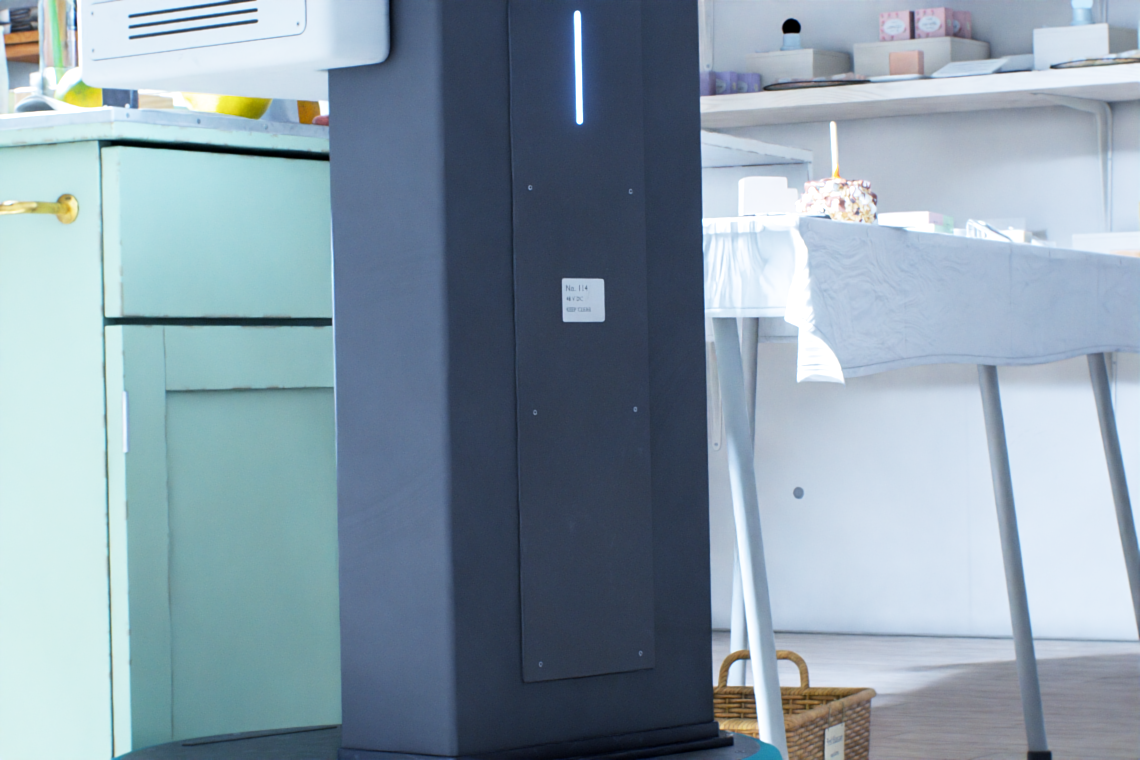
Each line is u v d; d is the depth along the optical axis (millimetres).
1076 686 5880
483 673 2447
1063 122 6895
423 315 2437
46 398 2855
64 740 2849
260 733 2804
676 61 2612
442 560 2427
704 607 2627
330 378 3051
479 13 2454
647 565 2575
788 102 6764
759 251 3664
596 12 2543
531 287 2486
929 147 7061
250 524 2962
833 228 3759
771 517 7279
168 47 2514
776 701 3660
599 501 2537
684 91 2618
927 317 4107
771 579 7281
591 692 2531
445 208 2426
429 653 2438
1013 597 4668
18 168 2869
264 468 2980
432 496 2433
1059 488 6910
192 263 2890
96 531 2827
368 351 2476
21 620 2874
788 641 7026
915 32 6875
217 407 2926
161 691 2846
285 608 3001
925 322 4098
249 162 2958
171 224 2867
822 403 7208
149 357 2840
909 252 4040
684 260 2615
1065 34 6679
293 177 3010
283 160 2998
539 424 2490
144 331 2835
